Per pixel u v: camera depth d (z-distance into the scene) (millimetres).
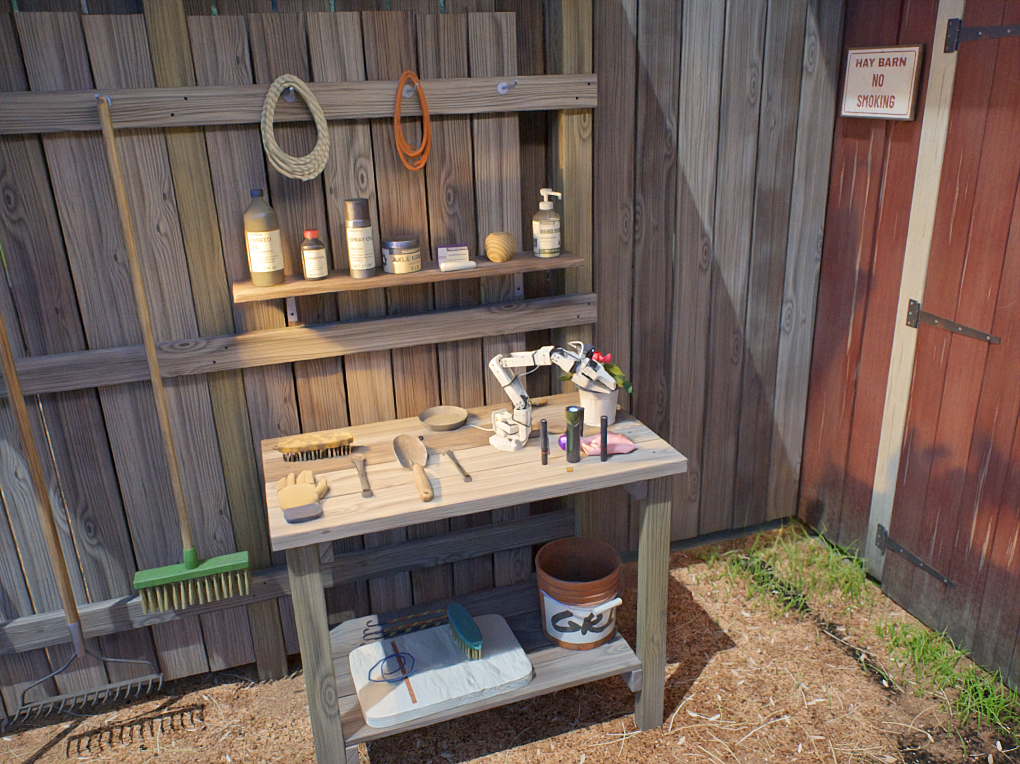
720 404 3005
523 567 2747
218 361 2167
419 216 2254
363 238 2077
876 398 2796
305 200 2144
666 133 2594
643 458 2030
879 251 2687
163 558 2332
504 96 2186
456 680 2144
